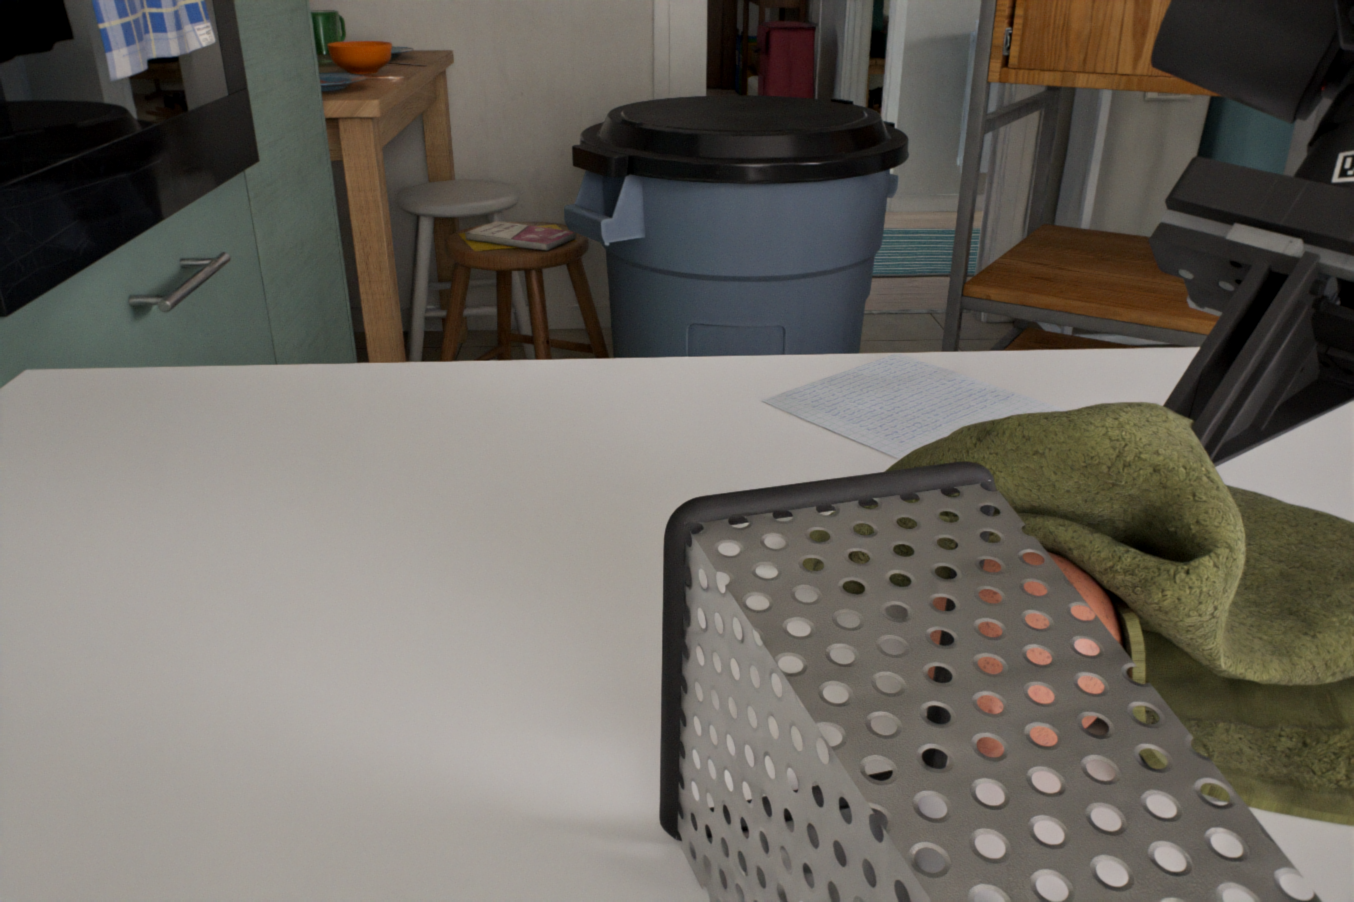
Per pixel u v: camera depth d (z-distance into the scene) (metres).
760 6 6.126
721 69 7.952
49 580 0.429
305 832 0.308
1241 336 0.363
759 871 0.295
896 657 0.214
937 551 0.244
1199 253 0.376
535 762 0.334
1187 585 0.306
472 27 2.729
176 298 0.994
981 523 0.254
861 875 0.190
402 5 2.700
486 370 0.638
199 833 0.308
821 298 1.782
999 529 0.252
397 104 2.213
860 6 5.055
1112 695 0.207
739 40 7.580
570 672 0.375
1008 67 1.663
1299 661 0.329
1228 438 0.364
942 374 0.629
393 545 0.454
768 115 1.808
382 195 1.969
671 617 0.263
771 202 1.667
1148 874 0.173
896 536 0.249
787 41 5.259
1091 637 0.221
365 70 2.223
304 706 0.358
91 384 0.619
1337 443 0.544
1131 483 0.324
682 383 0.619
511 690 0.366
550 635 0.395
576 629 0.398
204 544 0.455
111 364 0.957
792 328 1.784
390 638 0.393
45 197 0.813
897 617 0.405
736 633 0.396
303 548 0.452
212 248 1.197
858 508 0.258
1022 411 0.580
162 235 1.068
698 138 1.658
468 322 3.048
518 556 0.446
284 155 1.459
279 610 0.410
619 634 0.395
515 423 0.568
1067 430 0.331
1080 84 1.605
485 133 2.841
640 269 1.801
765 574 0.433
